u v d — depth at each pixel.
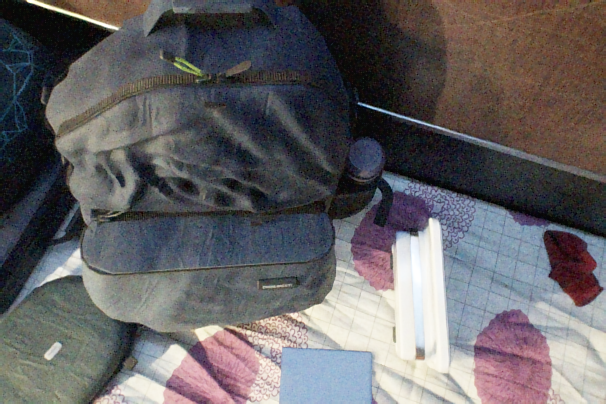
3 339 0.708
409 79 0.590
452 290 0.813
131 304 0.607
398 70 0.581
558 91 0.533
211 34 0.448
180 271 0.570
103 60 0.465
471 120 0.630
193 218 0.594
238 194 0.547
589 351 0.795
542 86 0.533
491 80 0.549
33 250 0.764
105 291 0.583
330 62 0.494
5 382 0.692
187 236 0.582
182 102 0.429
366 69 0.598
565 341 0.798
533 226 0.849
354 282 0.810
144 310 0.616
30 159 0.697
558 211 0.814
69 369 0.699
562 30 0.459
